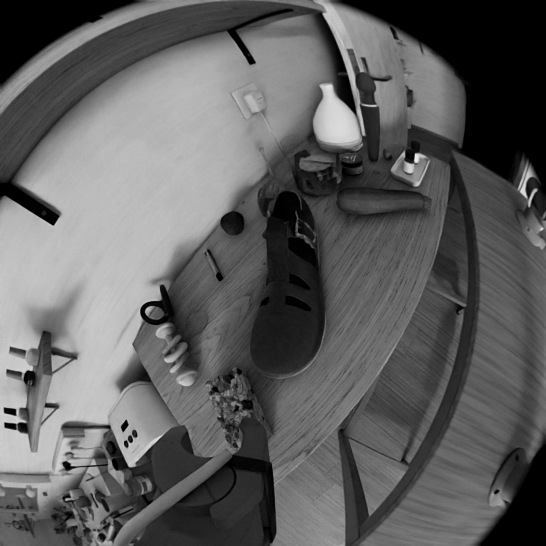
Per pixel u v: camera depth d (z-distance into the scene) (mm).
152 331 430
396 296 228
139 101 172
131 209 304
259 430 141
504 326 103
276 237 224
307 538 643
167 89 179
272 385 276
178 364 317
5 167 70
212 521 64
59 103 67
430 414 631
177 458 108
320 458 840
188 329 381
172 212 366
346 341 248
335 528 610
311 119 403
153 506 60
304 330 234
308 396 248
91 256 298
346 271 276
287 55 190
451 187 267
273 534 85
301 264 232
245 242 386
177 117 235
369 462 710
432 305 785
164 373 375
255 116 317
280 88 279
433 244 210
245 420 173
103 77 86
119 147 214
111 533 370
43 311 268
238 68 197
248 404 249
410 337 816
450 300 723
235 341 326
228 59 169
